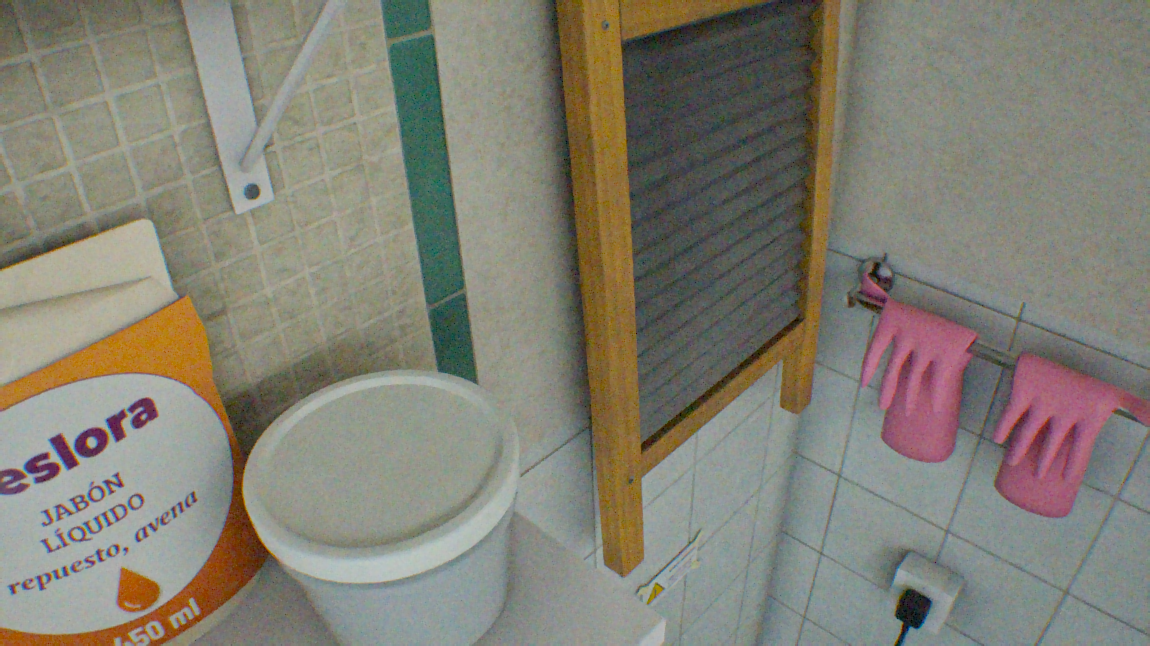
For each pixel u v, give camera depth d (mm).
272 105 280
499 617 335
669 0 444
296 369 398
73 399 257
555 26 440
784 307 698
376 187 393
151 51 288
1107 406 610
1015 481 720
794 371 764
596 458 578
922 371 725
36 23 254
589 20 404
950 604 881
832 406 938
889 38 693
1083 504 741
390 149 391
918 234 760
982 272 726
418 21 374
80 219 291
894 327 735
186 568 306
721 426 808
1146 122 565
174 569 301
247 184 337
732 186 575
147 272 272
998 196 683
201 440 302
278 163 348
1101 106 584
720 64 511
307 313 390
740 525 965
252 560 339
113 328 265
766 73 557
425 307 449
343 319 409
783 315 712
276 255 365
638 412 560
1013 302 715
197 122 313
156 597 299
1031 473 702
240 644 324
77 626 282
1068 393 630
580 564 358
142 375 275
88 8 265
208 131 318
